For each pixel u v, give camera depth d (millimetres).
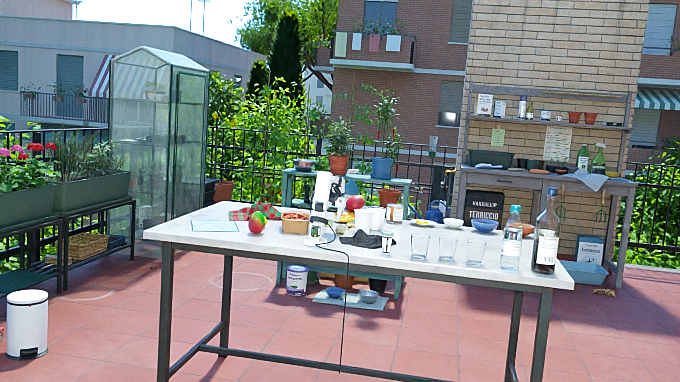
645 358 3433
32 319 2829
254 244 2150
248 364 2945
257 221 2271
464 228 2753
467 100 5360
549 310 2049
